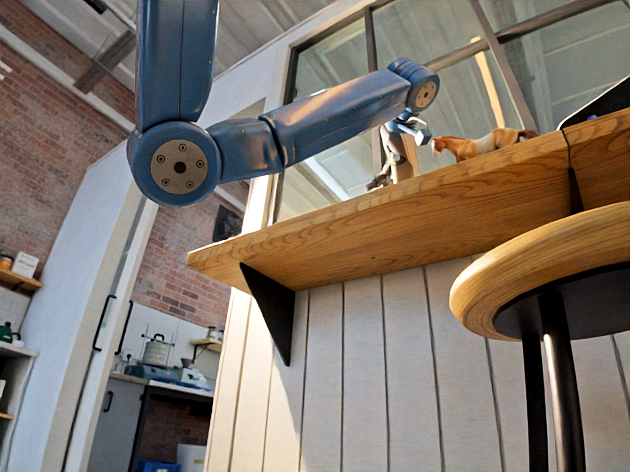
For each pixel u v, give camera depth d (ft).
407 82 1.928
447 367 2.519
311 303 3.466
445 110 12.713
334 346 3.111
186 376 10.546
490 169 1.934
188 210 13.626
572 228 0.873
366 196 2.349
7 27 9.066
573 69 11.824
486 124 13.132
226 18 10.281
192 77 1.371
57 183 9.666
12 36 9.041
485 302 1.161
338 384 2.926
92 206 8.603
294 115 1.743
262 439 3.070
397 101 1.959
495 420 2.192
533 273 0.961
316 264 3.045
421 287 2.914
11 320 7.839
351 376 2.896
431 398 2.480
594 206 2.148
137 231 7.272
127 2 9.806
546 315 1.004
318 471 2.668
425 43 10.641
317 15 6.356
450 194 2.132
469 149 2.383
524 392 2.173
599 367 1.993
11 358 7.293
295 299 3.602
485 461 2.109
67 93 10.474
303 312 3.470
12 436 5.882
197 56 1.350
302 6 9.913
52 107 9.970
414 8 9.773
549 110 12.447
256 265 3.117
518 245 0.978
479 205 2.212
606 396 1.902
